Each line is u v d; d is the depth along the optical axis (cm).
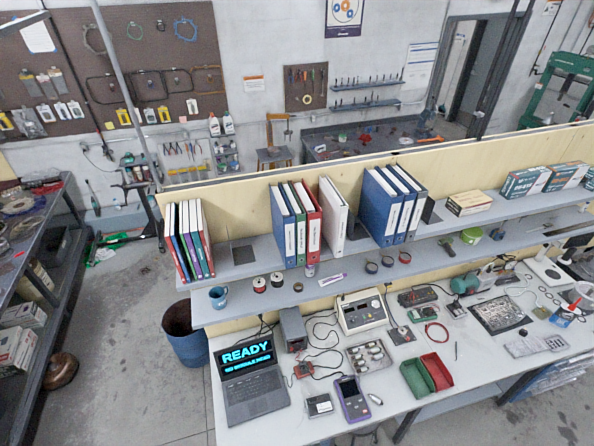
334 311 213.7
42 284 285.6
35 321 281.2
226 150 400.9
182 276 131.9
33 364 261.5
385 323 206.3
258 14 328.7
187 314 283.4
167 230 119.5
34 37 290.9
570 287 227.6
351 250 149.7
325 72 382.2
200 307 161.4
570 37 447.1
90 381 269.1
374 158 150.0
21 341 260.8
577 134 175.9
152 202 409.3
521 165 179.5
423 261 182.8
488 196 179.8
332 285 170.7
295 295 166.0
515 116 511.4
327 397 171.0
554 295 222.5
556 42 446.0
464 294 221.4
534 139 169.1
